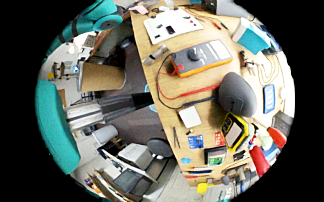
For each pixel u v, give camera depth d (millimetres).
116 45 1276
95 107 278
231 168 156
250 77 119
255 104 73
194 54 135
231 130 116
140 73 1238
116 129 1923
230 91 121
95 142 1692
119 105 425
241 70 128
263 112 105
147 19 172
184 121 200
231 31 96
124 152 1265
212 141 193
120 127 1815
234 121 117
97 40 568
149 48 212
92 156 1270
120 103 435
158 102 237
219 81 161
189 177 268
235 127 105
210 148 194
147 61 193
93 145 1560
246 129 71
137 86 1311
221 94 144
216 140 186
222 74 154
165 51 180
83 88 702
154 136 1399
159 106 238
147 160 1221
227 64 142
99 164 1072
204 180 233
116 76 1170
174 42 179
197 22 122
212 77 167
